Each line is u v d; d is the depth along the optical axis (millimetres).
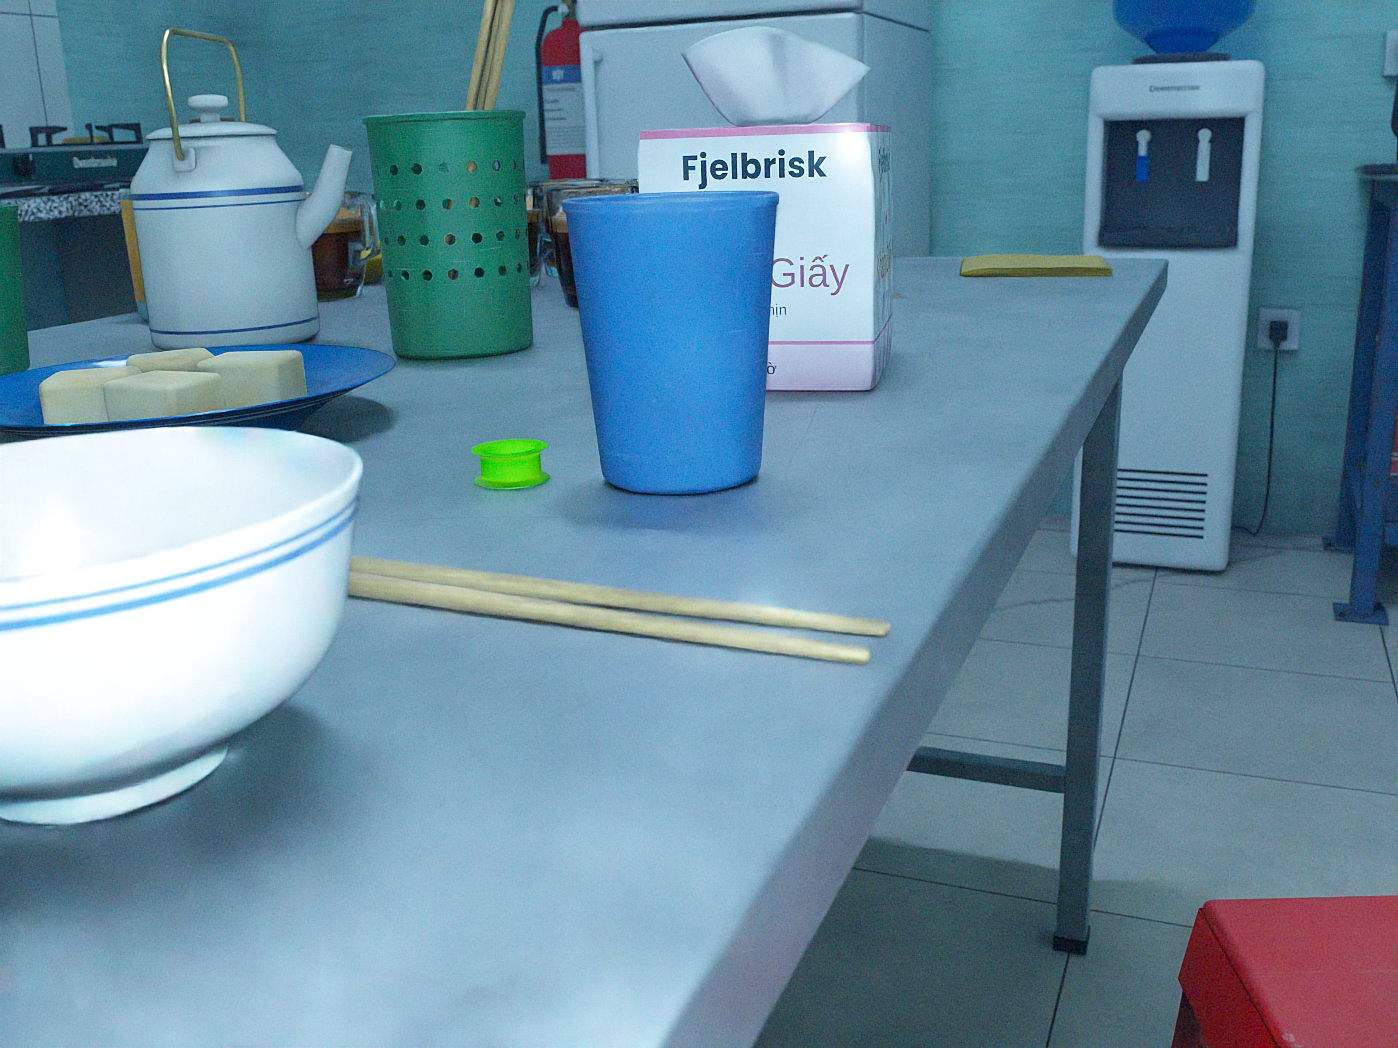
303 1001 185
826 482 458
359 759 260
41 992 188
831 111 2297
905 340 772
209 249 795
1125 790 1735
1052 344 741
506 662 307
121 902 211
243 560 213
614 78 2434
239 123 811
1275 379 2692
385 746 265
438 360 759
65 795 230
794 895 230
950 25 2790
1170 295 2427
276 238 815
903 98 2579
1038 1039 1260
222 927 204
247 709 228
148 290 819
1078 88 2727
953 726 1945
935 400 594
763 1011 218
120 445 295
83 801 236
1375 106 2523
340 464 270
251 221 801
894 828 1663
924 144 2772
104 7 2969
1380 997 630
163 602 204
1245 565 2610
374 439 554
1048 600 2455
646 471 444
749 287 430
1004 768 1367
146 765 221
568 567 375
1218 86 2296
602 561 380
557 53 2972
